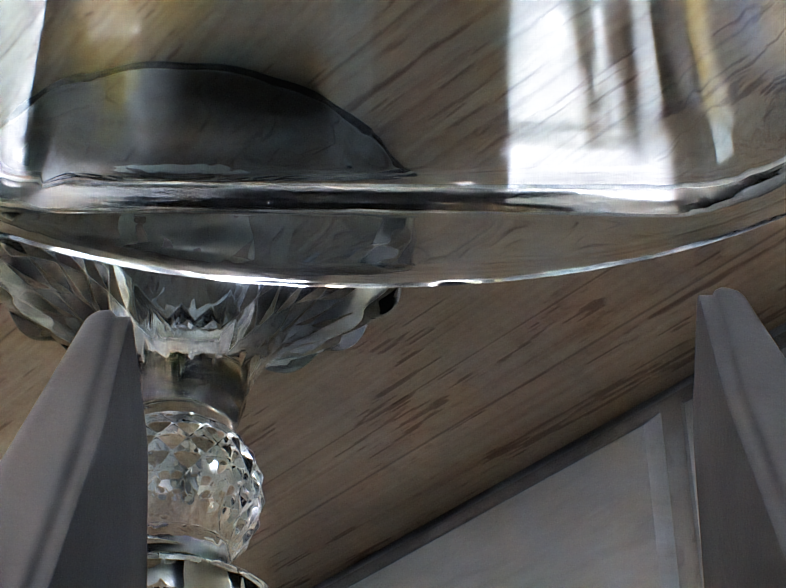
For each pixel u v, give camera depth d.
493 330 0.359
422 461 0.396
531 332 0.360
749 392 0.120
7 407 0.379
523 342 0.362
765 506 0.111
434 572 0.404
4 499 0.114
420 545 0.414
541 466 0.400
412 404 0.379
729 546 0.122
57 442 0.118
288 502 0.409
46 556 0.110
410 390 0.375
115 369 0.126
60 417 0.121
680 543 0.356
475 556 0.396
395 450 0.393
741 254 0.341
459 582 0.396
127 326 0.131
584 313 0.355
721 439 0.123
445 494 0.407
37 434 0.119
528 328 0.359
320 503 0.410
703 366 0.130
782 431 0.116
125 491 0.128
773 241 0.338
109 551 0.122
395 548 0.421
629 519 0.365
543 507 0.385
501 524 0.393
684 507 0.359
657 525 0.360
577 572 0.371
